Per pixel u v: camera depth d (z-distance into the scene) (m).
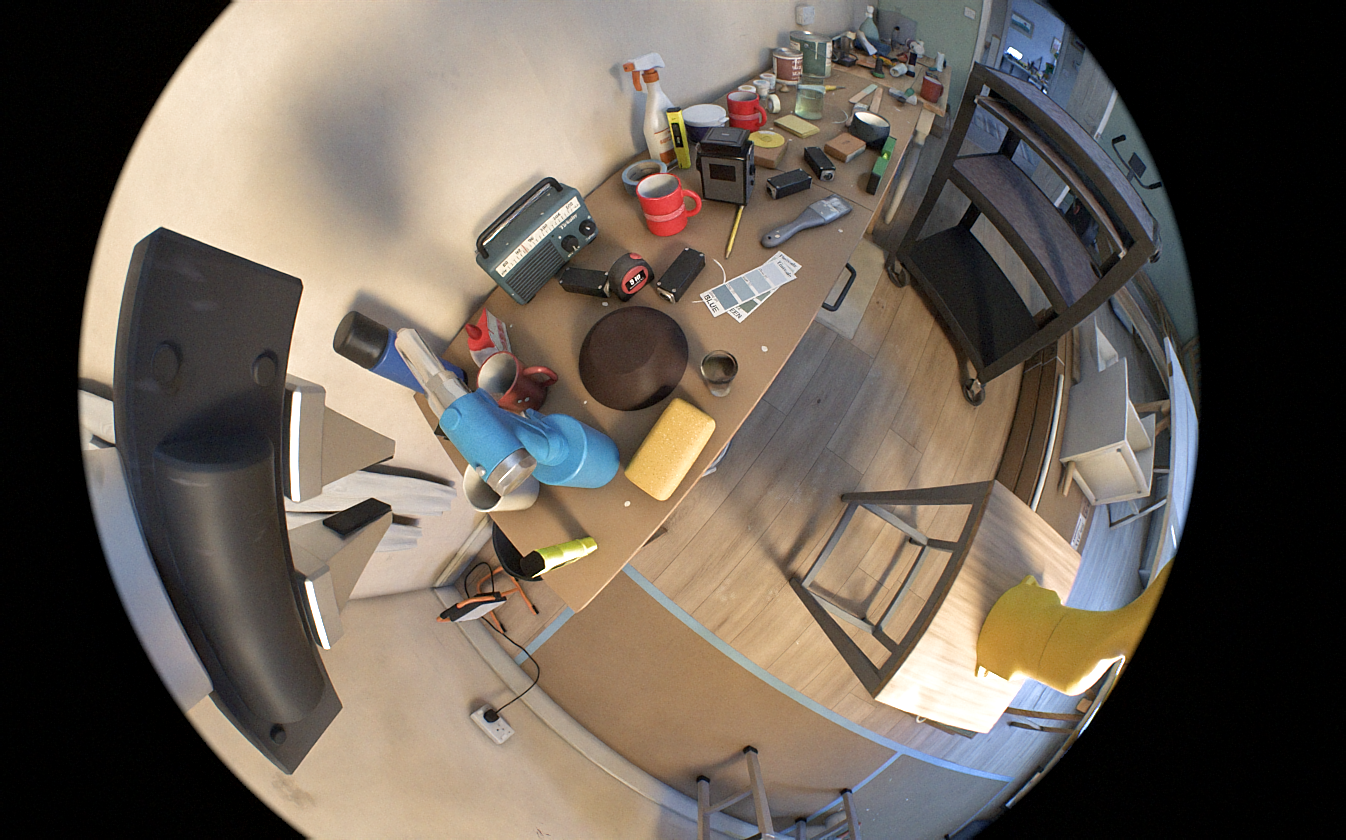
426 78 0.282
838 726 0.647
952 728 0.321
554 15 0.323
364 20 0.134
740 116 0.592
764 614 0.920
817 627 0.849
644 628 0.999
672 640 0.961
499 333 0.555
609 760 0.742
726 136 0.437
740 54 0.666
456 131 0.387
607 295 0.548
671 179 0.510
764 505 1.053
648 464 0.402
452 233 0.510
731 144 0.427
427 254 0.495
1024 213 0.448
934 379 1.001
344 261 0.371
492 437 0.209
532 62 0.379
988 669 0.163
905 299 1.132
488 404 0.254
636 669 0.945
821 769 0.563
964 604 0.246
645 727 0.837
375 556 0.754
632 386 0.449
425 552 0.966
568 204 0.506
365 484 0.560
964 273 0.900
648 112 0.523
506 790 0.419
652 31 0.462
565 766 0.636
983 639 0.201
